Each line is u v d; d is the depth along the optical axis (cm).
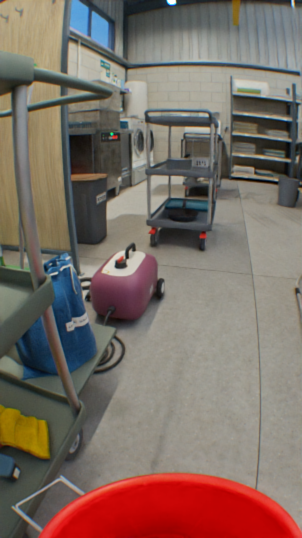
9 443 45.4
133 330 119.4
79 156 295.7
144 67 489.1
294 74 416.5
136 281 114.5
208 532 34.1
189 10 406.8
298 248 201.2
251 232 232.7
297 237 223.8
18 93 30.9
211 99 491.5
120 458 64.7
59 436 54.6
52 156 137.1
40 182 145.5
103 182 201.5
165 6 400.8
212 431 72.8
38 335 67.2
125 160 418.9
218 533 31.7
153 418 78.4
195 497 29.8
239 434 70.6
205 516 31.9
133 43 470.4
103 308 118.3
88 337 77.5
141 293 115.2
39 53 111.3
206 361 101.4
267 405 79.6
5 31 106.1
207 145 537.1
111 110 281.8
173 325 122.3
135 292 113.2
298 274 162.6
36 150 137.6
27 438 49.7
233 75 455.8
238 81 429.3
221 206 312.3
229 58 444.9
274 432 69.2
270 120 475.6
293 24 360.3
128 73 502.6
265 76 438.2
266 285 151.7
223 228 241.1
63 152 133.7
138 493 28.9
